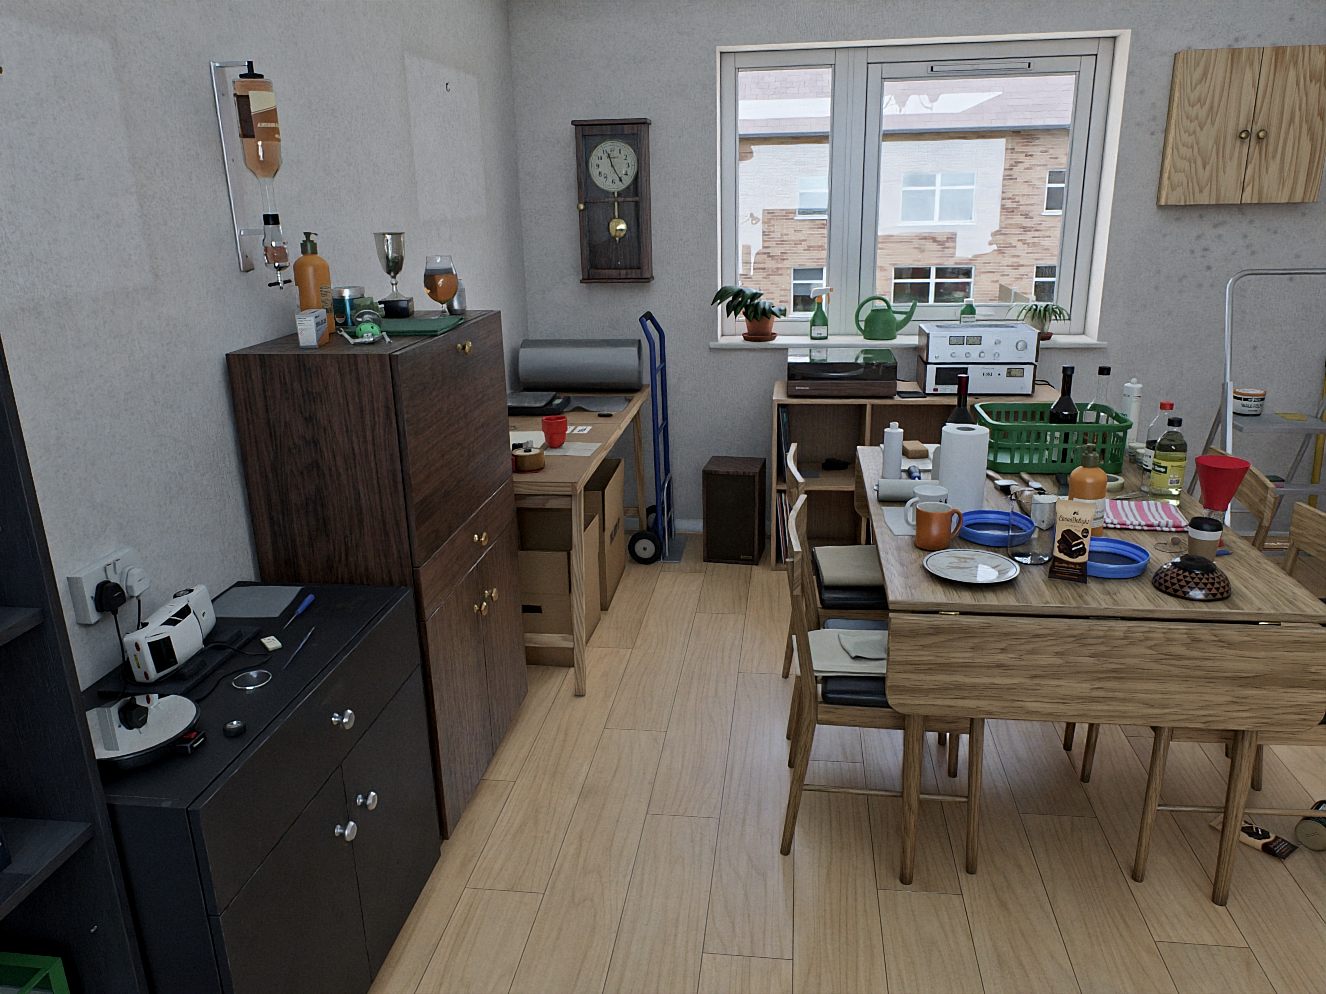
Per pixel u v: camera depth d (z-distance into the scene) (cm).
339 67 260.7
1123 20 380.6
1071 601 199.5
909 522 239.3
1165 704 198.7
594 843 248.1
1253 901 223.2
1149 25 380.0
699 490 460.6
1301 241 396.0
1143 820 225.9
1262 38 376.5
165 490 191.9
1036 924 217.8
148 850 140.2
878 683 229.0
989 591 205.2
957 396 394.7
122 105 177.7
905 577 213.4
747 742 291.4
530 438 344.2
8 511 121.7
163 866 140.8
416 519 214.8
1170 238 401.9
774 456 404.7
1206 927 215.8
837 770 276.5
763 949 212.5
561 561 327.4
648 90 410.4
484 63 379.3
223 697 167.0
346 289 240.9
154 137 186.7
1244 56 370.4
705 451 454.5
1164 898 224.7
